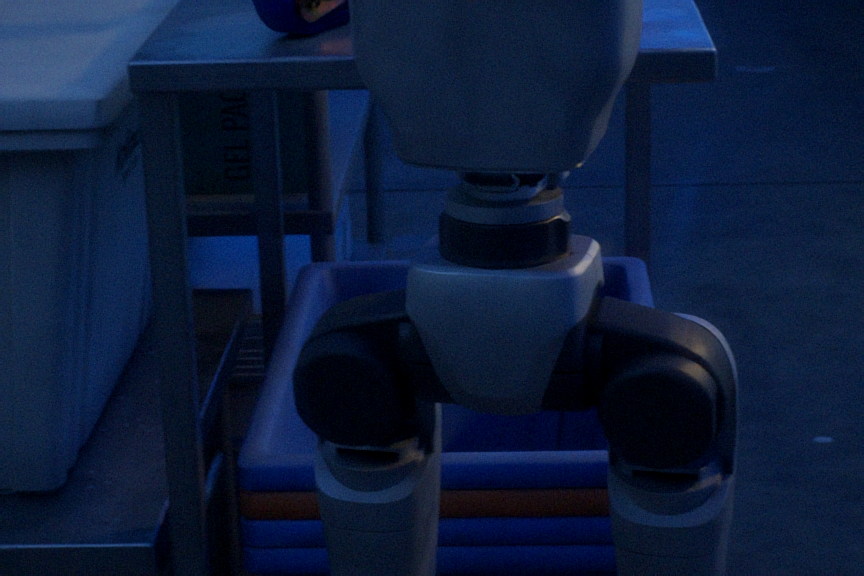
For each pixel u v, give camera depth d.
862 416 3.210
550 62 1.382
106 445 2.078
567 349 1.459
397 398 1.523
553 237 1.468
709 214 4.297
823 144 4.823
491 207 1.448
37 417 1.921
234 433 2.738
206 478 2.468
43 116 1.749
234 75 1.719
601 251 4.072
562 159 1.407
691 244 4.099
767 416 3.221
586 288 1.461
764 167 4.642
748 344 3.536
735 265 3.961
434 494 1.624
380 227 3.545
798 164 4.658
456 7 1.385
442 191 4.528
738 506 2.903
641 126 2.448
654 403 1.465
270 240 2.507
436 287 1.464
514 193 1.455
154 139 1.754
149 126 1.751
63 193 1.822
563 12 1.368
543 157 1.409
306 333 2.257
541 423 2.458
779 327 3.615
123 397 2.205
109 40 1.966
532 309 1.448
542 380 1.469
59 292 1.865
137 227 2.239
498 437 2.468
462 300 1.459
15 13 2.140
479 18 1.383
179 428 1.835
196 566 1.876
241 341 2.450
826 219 4.237
